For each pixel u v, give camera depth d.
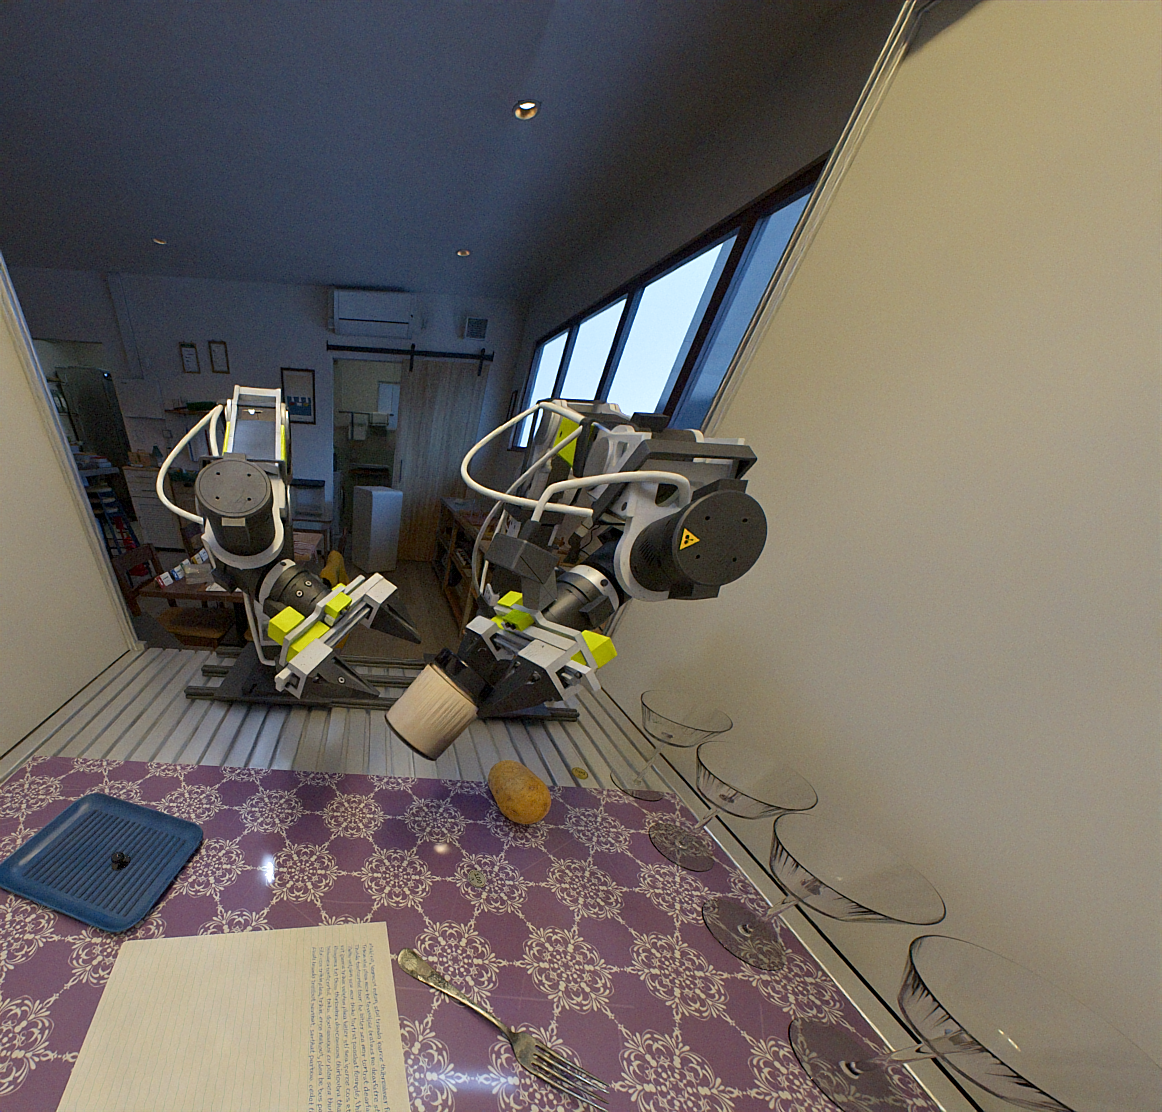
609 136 1.678
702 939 0.412
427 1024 0.339
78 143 1.929
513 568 0.291
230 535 0.300
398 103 1.582
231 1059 0.313
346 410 5.440
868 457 0.412
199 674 0.806
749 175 1.435
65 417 5.363
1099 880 0.271
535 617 0.334
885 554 0.394
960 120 0.360
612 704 0.795
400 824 0.515
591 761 0.645
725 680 0.561
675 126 1.606
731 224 1.532
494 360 3.840
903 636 0.377
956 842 0.336
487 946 0.395
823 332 0.462
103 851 0.456
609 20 1.230
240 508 0.294
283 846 0.478
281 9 1.259
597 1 1.180
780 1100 0.311
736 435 0.566
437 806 0.544
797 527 0.477
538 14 1.226
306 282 3.503
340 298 3.471
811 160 1.223
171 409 4.176
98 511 3.205
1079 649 0.284
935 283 0.370
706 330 1.620
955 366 0.354
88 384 5.160
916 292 0.383
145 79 1.547
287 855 0.468
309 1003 0.347
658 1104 0.305
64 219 2.672
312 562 4.737
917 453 0.375
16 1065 0.304
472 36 1.304
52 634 0.663
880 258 0.412
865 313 0.422
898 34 0.394
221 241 2.841
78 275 3.582
